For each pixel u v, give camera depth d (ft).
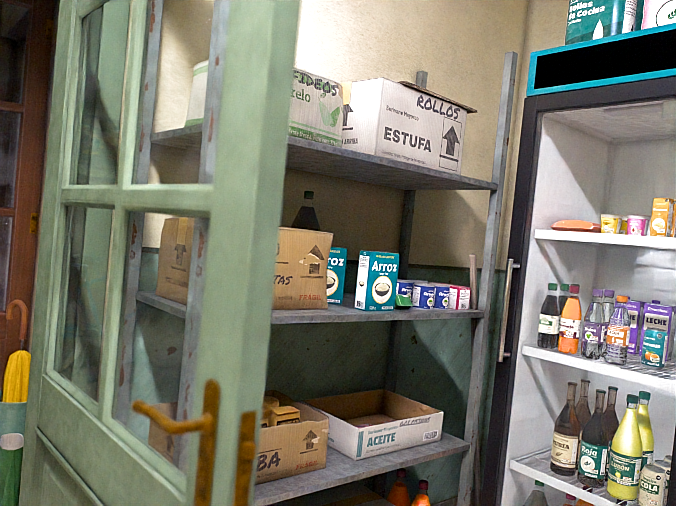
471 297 6.467
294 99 4.768
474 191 8.367
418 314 5.647
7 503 6.908
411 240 7.587
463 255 8.332
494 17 8.311
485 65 8.274
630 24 5.947
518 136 8.834
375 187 7.081
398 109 5.488
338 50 6.521
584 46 5.768
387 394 7.085
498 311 8.934
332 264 5.661
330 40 6.436
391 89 5.403
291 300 4.954
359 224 6.963
